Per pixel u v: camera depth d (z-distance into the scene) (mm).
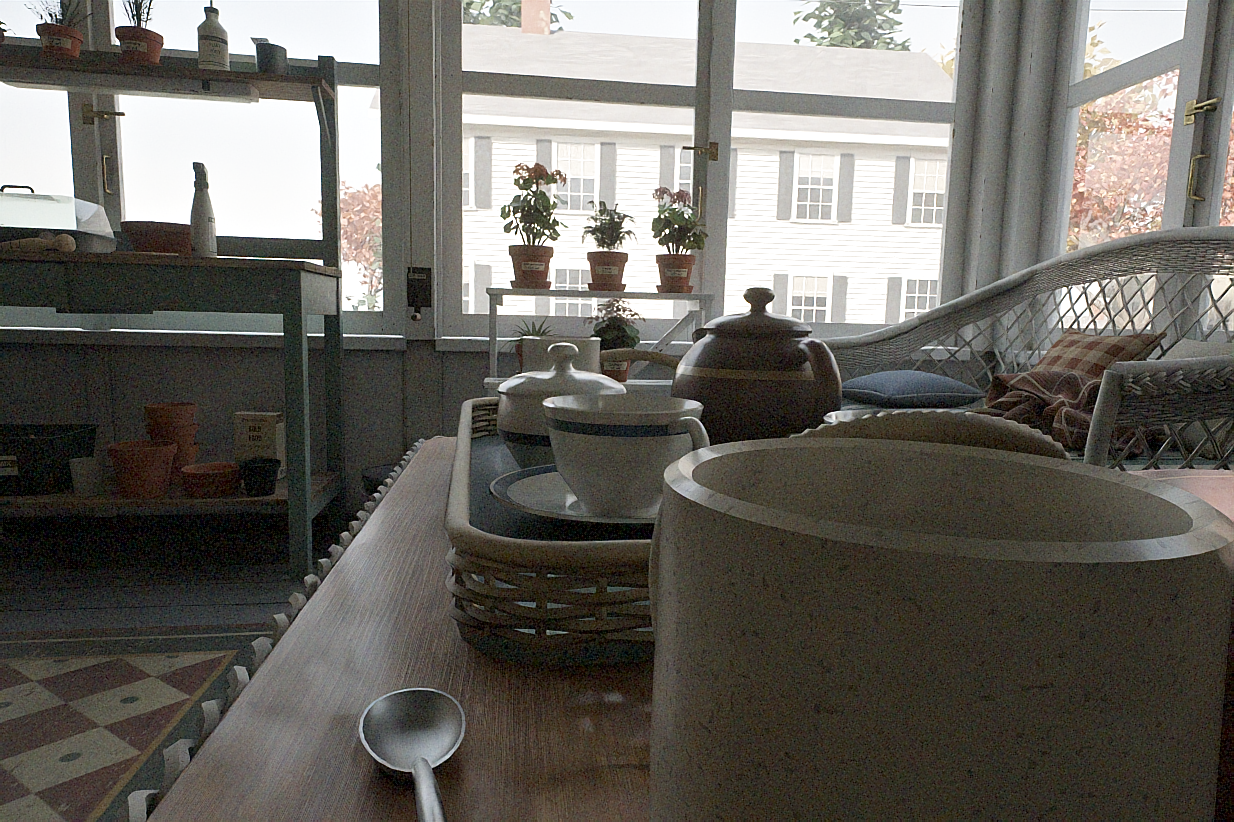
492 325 2237
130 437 2352
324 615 300
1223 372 1189
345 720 223
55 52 2008
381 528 423
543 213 2247
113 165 2274
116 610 1743
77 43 2050
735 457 148
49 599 1801
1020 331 2313
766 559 96
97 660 1492
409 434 2447
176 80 2049
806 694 93
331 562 377
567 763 204
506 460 588
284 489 2080
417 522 436
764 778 98
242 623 1684
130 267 1827
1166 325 1807
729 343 555
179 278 1844
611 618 282
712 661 104
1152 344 1791
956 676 86
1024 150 2485
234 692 242
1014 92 2530
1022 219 2512
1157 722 88
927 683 87
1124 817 88
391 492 508
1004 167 2561
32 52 2125
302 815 181
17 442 1915
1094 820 87
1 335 2216
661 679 119
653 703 126
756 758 98
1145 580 85
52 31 1999
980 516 151
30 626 1649
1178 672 89
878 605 88
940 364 2515
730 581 101
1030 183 2501
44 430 2136
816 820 93
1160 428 1468
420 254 2343
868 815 90
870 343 2499
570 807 186
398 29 2334
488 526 402
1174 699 89
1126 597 85
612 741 215
